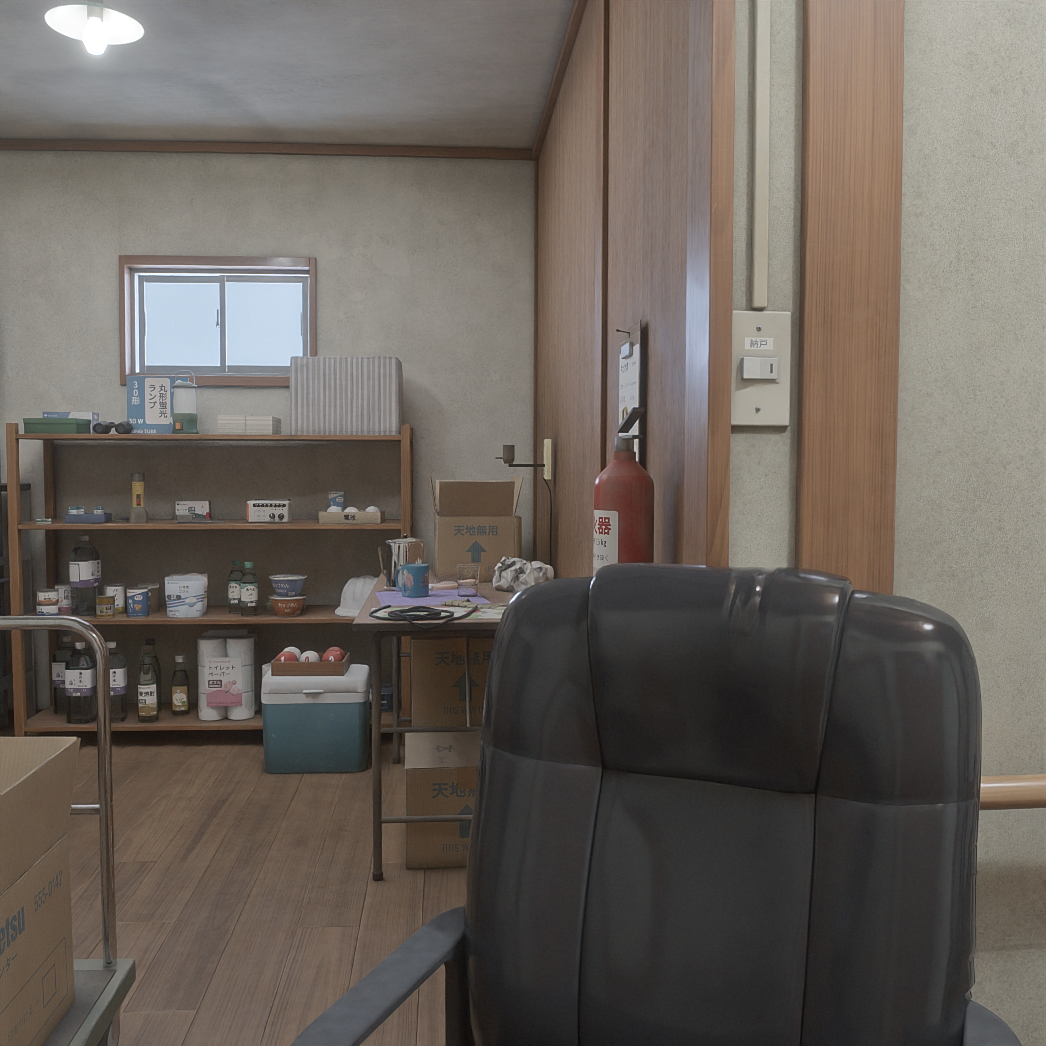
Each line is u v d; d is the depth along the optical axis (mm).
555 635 1066
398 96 3820
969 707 915
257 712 4332
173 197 4388
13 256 4349
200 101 3865
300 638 4547
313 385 4151
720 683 986
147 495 4456
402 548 3312
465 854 2921
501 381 4548
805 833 961
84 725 4090
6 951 1558
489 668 1111
